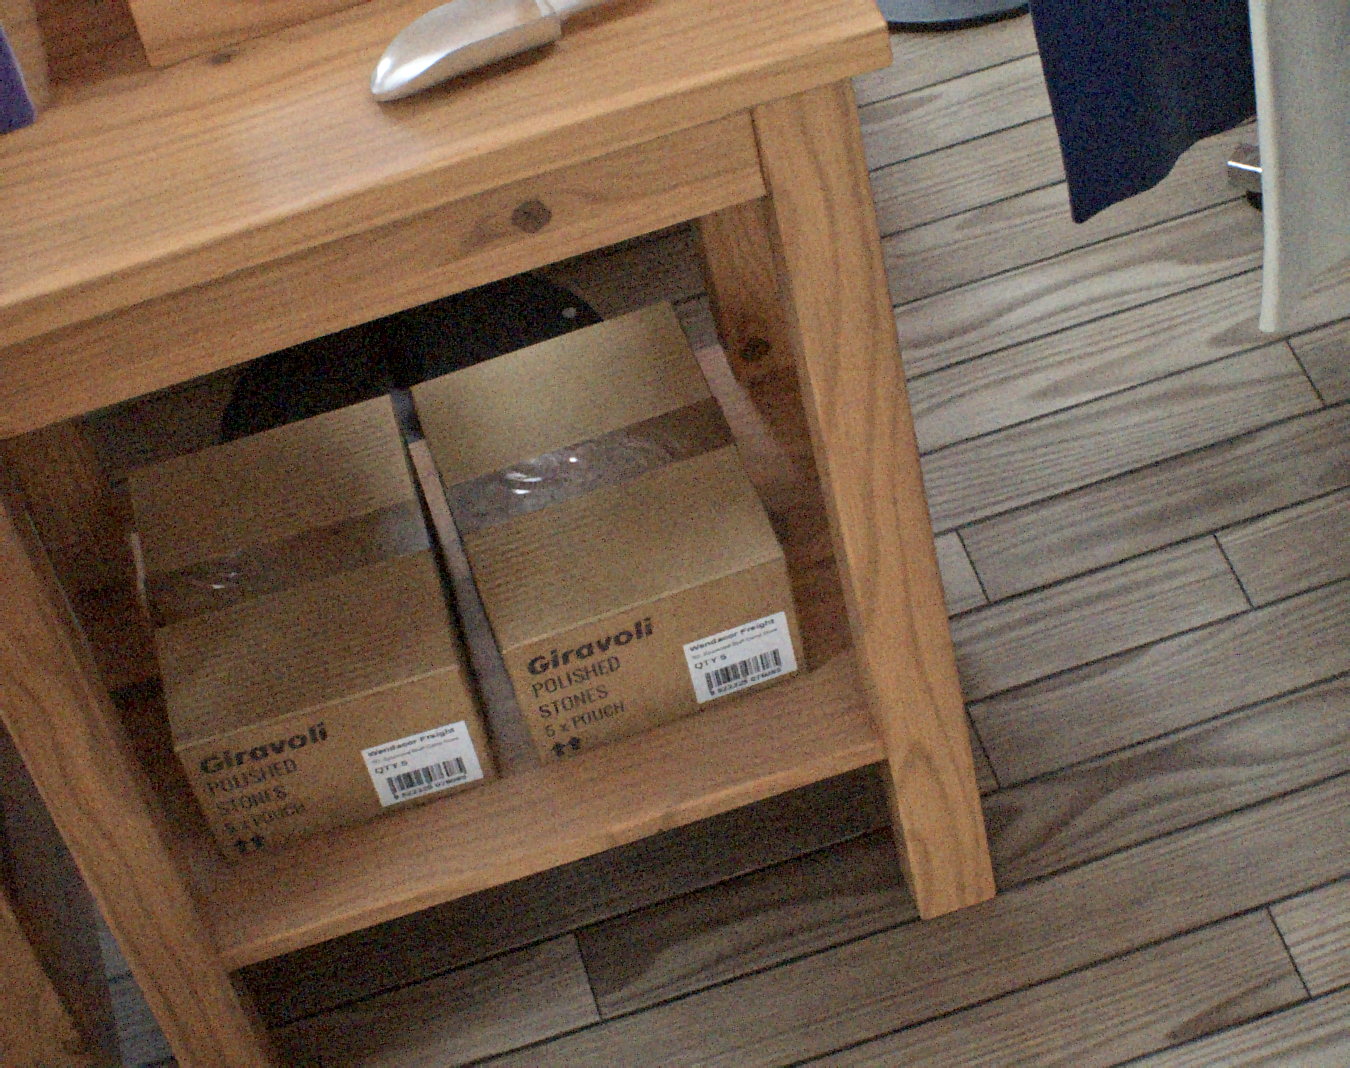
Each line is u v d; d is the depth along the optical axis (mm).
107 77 1811
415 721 2141
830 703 2195
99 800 2000
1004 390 2625
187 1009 2158
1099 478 2545
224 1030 2182
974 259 2730
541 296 2770
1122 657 2423
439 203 1728
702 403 2231
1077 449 2569
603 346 2285
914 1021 2244
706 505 2168
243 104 1772
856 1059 2232
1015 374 2634
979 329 2675
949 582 2501
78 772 1979
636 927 2339
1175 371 2606
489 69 1754
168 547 2230
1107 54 1940
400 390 2673
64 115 1795
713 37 1739
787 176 1803
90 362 1786
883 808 2370
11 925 2103
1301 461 2519
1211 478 2524
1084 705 2400
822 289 1867
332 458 2259
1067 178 1998
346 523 2215
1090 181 2001
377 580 2175
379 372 2703
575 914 2356
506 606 2140
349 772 2161
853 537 2012
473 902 2379
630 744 2202
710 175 1808
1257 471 2521
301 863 2183
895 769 2174
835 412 1936
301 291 1790
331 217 1716
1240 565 2462
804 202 1819
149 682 2316
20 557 1849
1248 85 2053
